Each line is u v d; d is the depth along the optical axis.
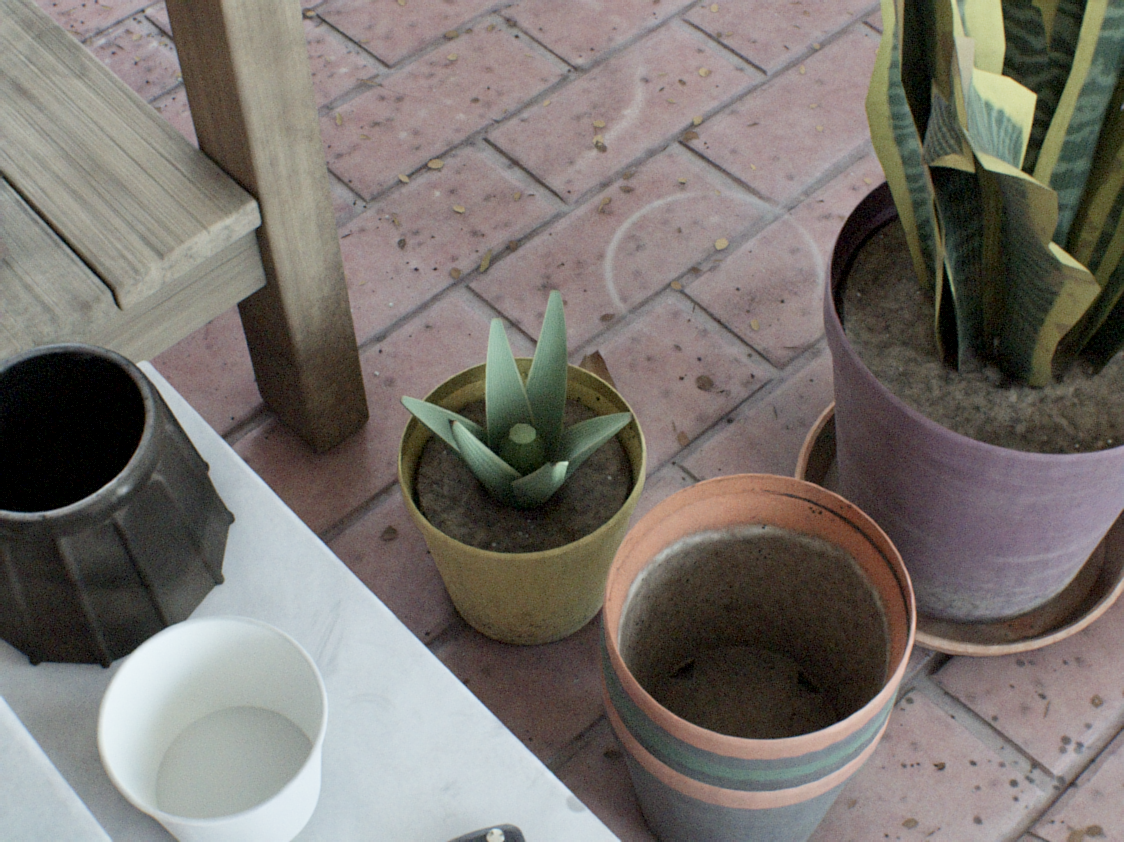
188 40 0.862
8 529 0.653
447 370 1.135
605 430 0.899
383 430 1.105
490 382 0.923
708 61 1.328
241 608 0.728
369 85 1.320
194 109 0.911
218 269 0.935
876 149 0.853
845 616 0.861
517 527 0.927
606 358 1.140
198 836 0.624
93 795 0.673
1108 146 0.853
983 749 0.954
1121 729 0.961
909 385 0.877
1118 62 0.799
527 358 0.975
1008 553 0.909
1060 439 0.853
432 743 0.687
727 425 1.106
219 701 0.689
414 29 1.359
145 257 0.880
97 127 0.945
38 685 0.705
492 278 1.187
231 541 0.750
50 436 0.739
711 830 0.842
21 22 1.008
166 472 0.689
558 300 0.908
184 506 0.705
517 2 1.381
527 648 1.002
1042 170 0.847
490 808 0.669
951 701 0.977
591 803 0.939
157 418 0.684
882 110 0.835
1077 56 0.788
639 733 0.789
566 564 0.912
